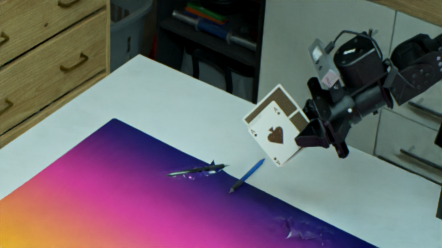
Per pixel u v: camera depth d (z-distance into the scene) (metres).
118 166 2.118
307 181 2.057
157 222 1.974
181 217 1.983
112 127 2.228
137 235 1.947
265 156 2.127
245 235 1.935
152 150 2.157
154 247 1.919
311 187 2.042
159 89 2.339
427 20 2.716
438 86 2.771
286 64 3.112
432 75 1.750
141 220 1.981
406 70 1.741
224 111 2.261
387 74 1.749
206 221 1.971
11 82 3.089
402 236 1.918
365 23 2.858
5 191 2.069
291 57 3.089
